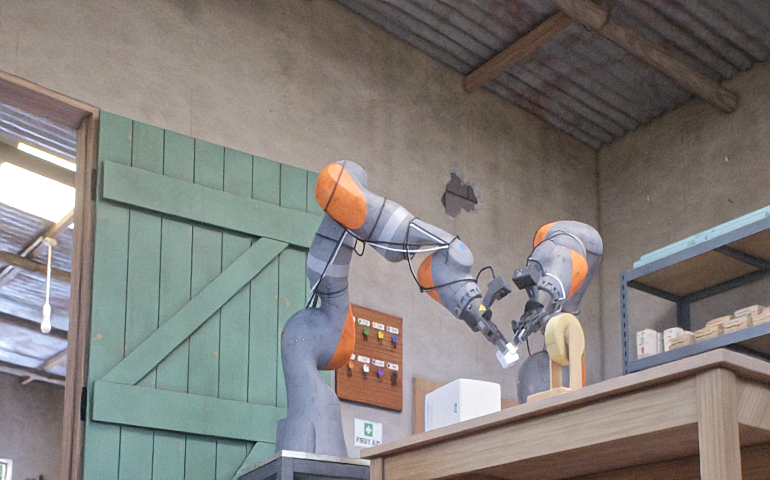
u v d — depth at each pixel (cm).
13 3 352.6
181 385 359.7
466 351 462.6
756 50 460.5
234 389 369.4
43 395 1000.0
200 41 396.5
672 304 489.9
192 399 358.3
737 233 414.6
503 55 463.3
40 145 576.5
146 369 352.0
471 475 289.6
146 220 362.7
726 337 412.9
